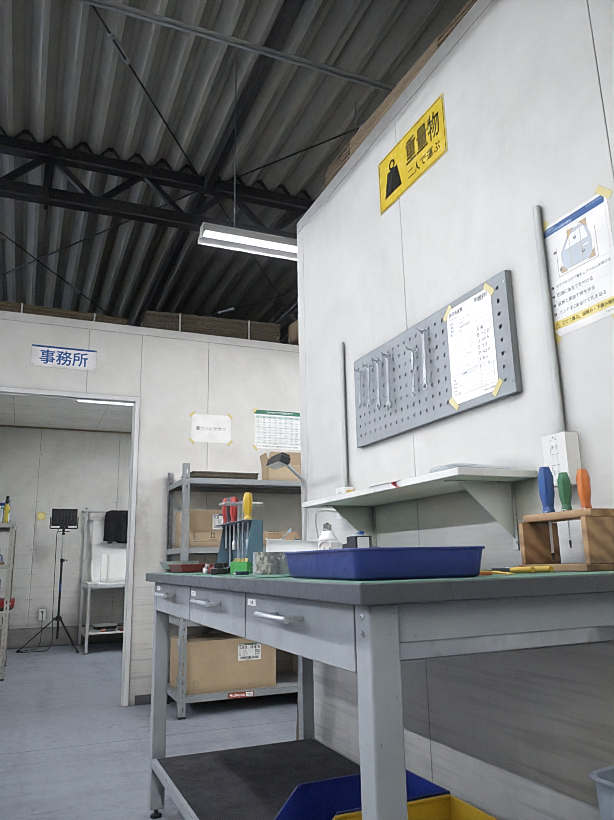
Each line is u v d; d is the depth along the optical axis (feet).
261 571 5.205
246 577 4.632
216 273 22.814
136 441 14.851
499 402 5.839
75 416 23.821
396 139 7.950
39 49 12.924
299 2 11.452
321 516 9.169
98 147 15.881
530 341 5.526
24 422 24.640
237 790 6.509
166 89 14.188
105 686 15.884
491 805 5.539
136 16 10.424
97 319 15.969
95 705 13.739
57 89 14.325
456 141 6.757
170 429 15.269
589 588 3.592
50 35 12.552
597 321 4.873
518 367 5.612
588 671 4.709
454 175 6.747
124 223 19.692
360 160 8.840
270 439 16.205
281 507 15.931
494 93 6.222
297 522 16.010
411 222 7.481
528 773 5.174
